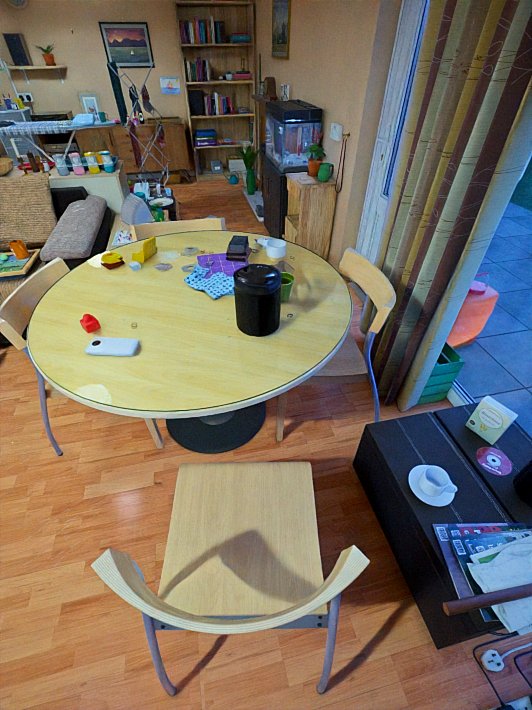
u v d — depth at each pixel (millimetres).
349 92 2181
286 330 1152
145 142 4467
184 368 1018
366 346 1284
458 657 1094
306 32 2680
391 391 1762
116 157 2725
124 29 4047
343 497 1485
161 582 866
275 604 829
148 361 1041
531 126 971
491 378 2013
